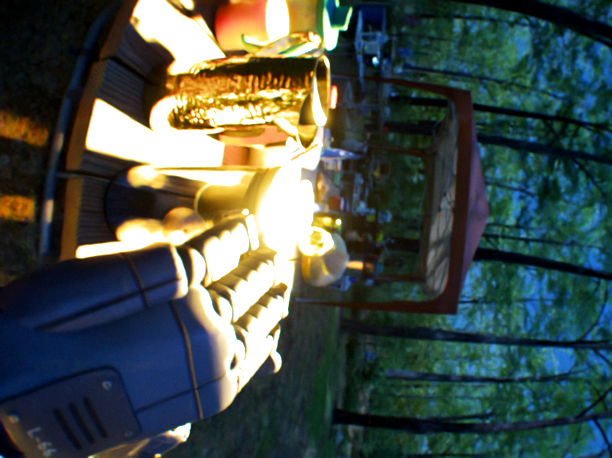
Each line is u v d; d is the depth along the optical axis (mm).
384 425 8719
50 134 577
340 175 2000
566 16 5810
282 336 3366
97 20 583
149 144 335
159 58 309
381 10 4517
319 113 347
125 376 64
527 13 6174
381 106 4187
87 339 57
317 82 376
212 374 91
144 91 297
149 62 293
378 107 4152
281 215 294
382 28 4577
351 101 4678
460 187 3644
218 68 299
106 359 59
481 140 10037
